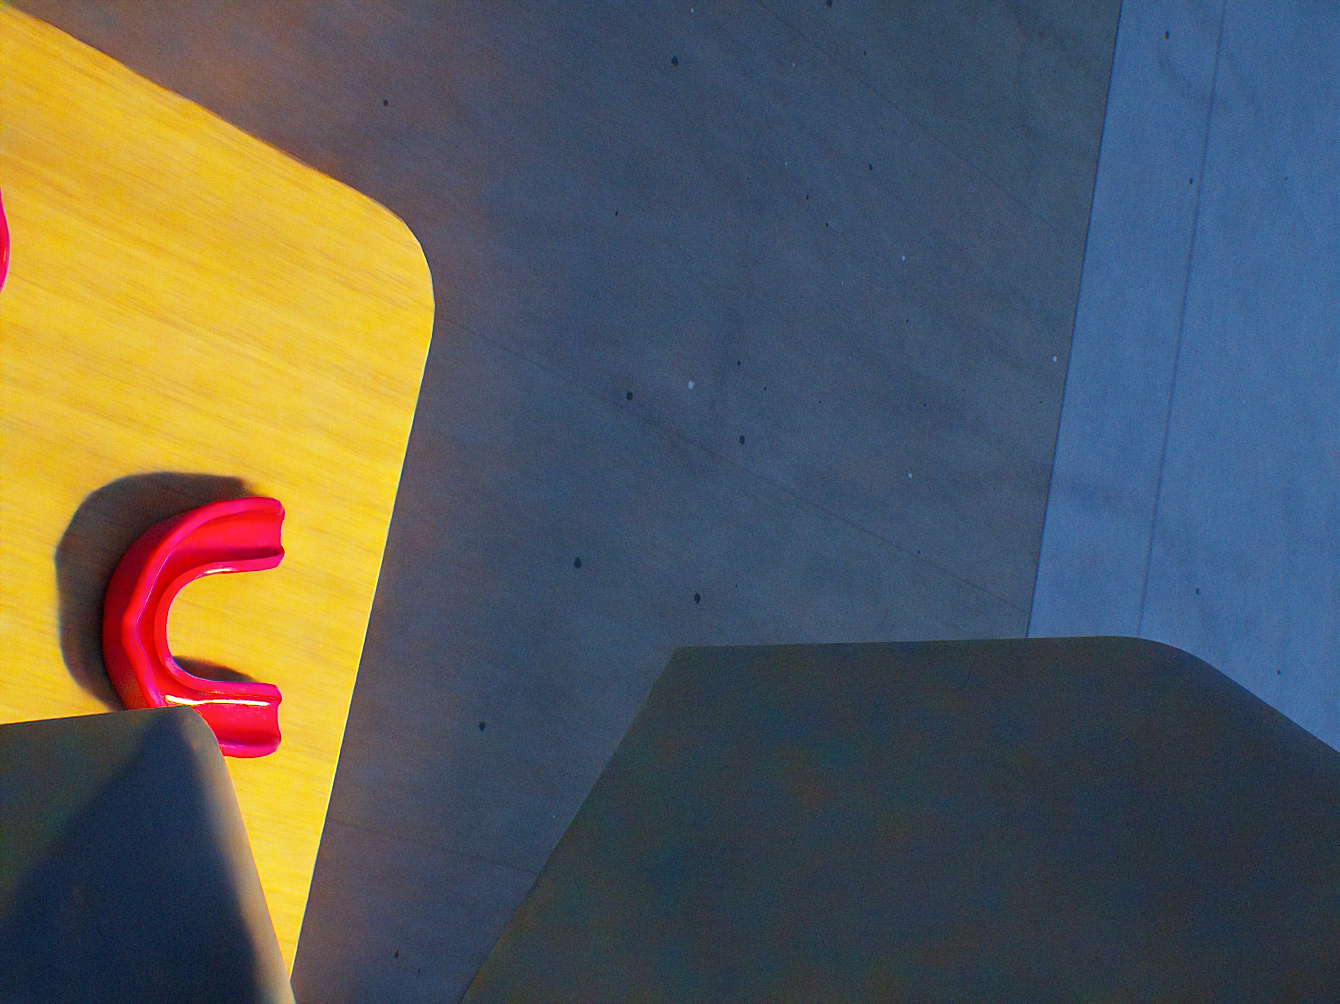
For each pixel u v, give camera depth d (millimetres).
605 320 1813
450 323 1680
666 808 55
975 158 2241
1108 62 2451
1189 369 2591
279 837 600
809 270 2026
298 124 1567
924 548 2165
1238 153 2694
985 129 2256
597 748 1802
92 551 555
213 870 71
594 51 1805
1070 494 2379
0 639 535
